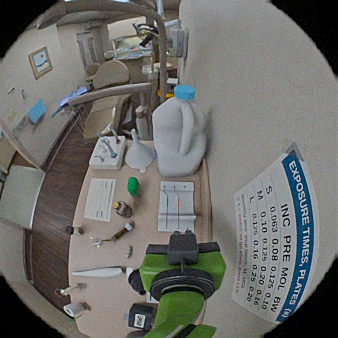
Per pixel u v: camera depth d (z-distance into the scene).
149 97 2.318
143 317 0.137
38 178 1.322
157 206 0.355
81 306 0.131
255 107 0.128
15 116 0.577
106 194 0.371
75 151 1.588
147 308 0.171
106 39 2.089
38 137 1.131
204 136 0.312
